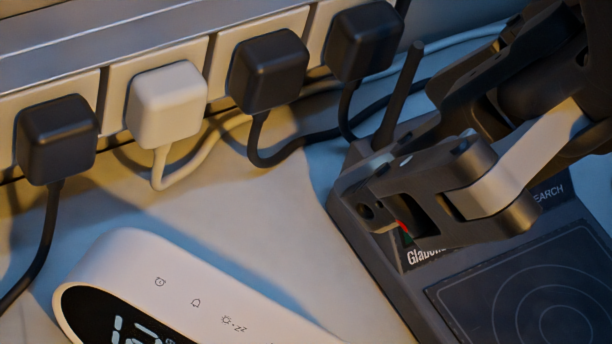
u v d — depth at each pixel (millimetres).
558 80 352
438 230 386
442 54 941
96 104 742
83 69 700
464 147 349
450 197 359
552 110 356
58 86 697
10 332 760
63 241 800
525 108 359
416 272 801
